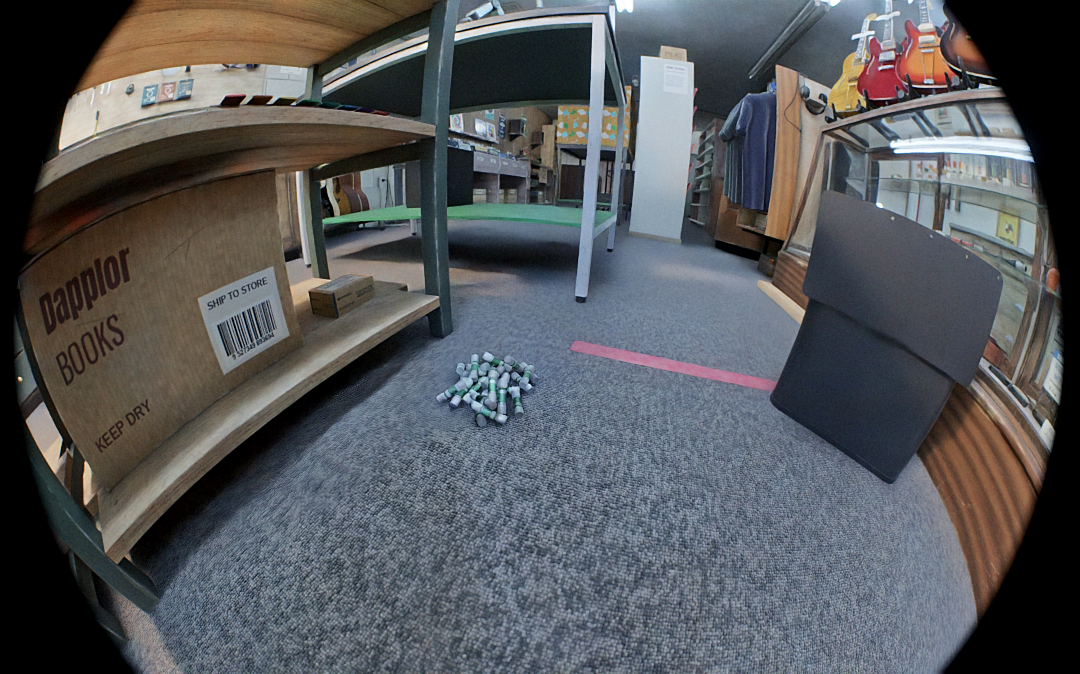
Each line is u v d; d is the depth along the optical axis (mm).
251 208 258
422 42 640
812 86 830
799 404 418
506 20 557
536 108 5658
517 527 285
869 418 291
